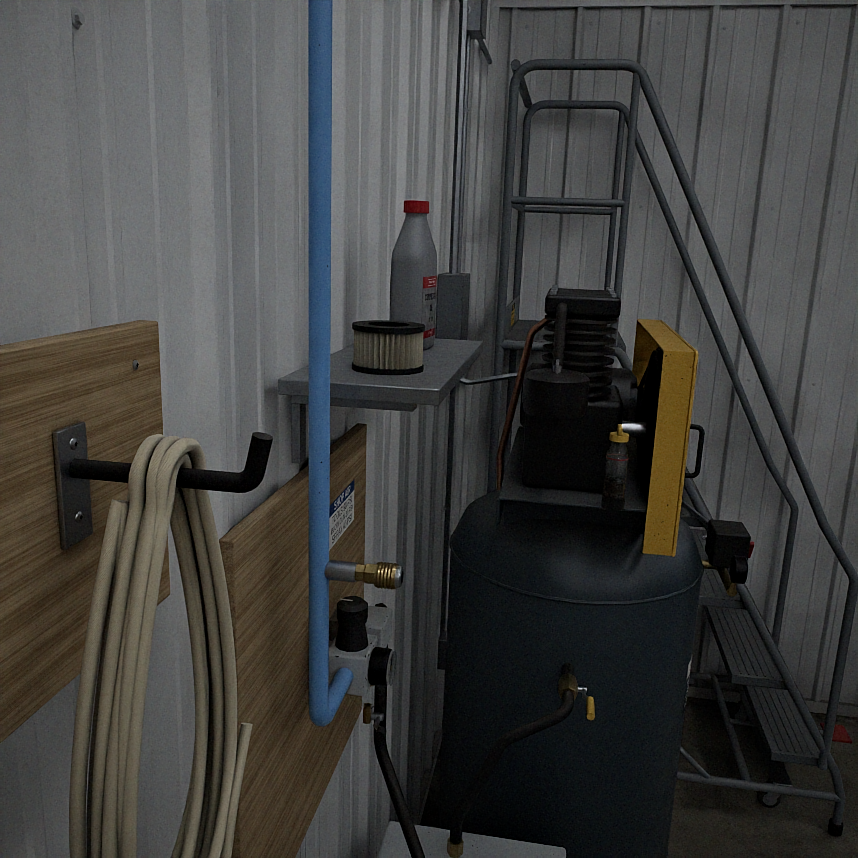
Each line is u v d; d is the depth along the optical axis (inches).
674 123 111.81
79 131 22.89
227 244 33.30
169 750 31.44
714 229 113.96
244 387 36.21
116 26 24.30
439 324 83.07
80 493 21.59
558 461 66.09
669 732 73.06
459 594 74.30
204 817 26.38
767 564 123.68
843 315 113.72
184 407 30.56
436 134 79.44
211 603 23.98
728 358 114.25
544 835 72.01
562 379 56.15
